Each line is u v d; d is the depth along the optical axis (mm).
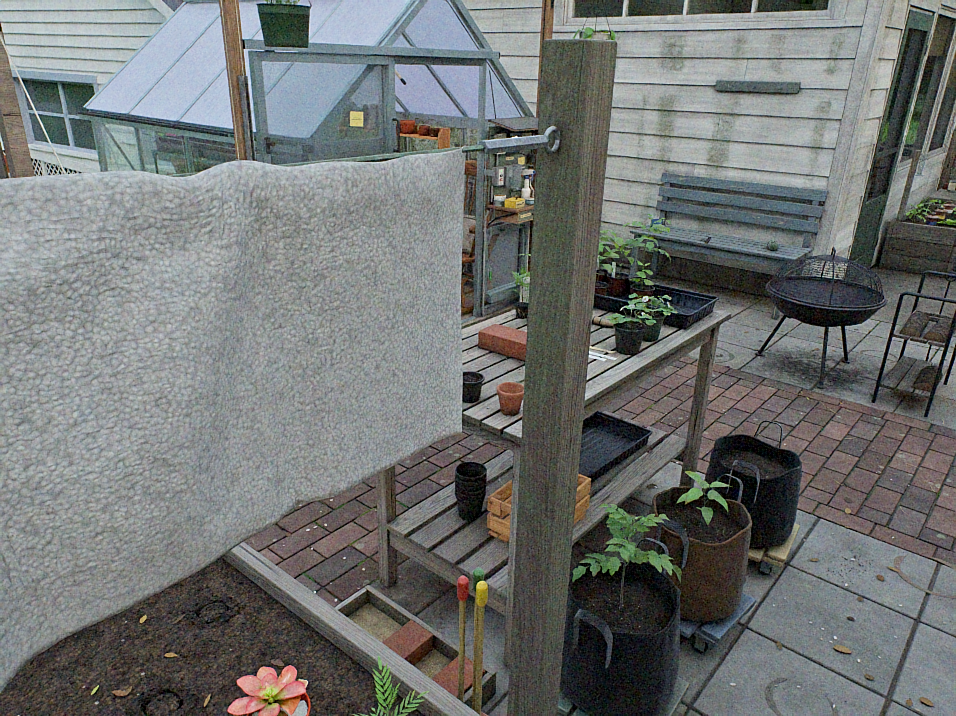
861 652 2184
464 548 2180
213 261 484
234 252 493
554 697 1111
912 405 3804
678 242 5381
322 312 581
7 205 391
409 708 1238
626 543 1698
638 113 5797
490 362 2150
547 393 889
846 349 4296
